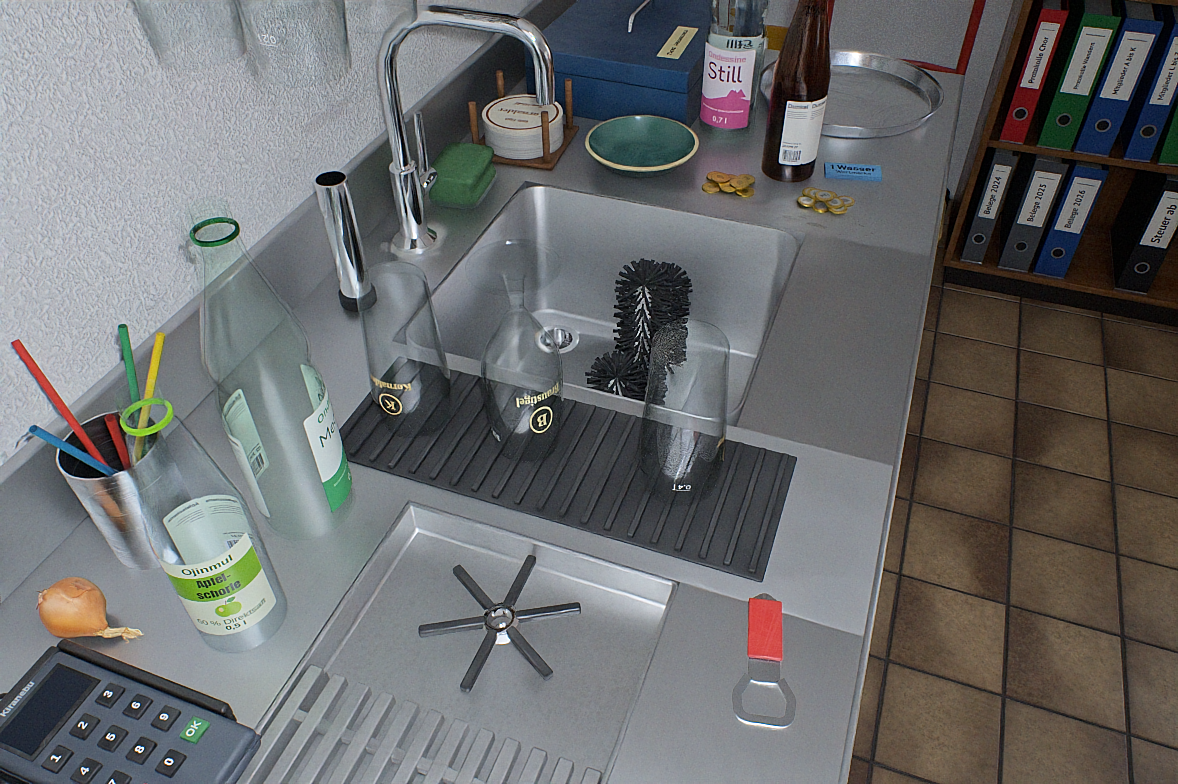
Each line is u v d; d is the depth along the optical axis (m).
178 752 0.567
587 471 0.778
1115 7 2.024
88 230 0.706
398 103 0.931
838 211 1.078
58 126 0.660
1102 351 2.289
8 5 0.603
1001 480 1.977
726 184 1.127
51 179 0.665
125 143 0.720
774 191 1.123
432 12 0.842
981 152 2.218
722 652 0.654
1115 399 2.159
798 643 0.658
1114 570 1.799
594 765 0.626
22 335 0.673
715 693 0.630
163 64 0.738
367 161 1.024
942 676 1.638
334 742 0.612
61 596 0.646
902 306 0.949
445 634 0.703
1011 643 1.683
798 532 0.733
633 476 0.771
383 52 0.889
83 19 0.659
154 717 0.587
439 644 0.697
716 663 0.647
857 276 0.989
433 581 0.740
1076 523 1.887
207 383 0.856
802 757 0.596
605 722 0.648
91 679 0.607
